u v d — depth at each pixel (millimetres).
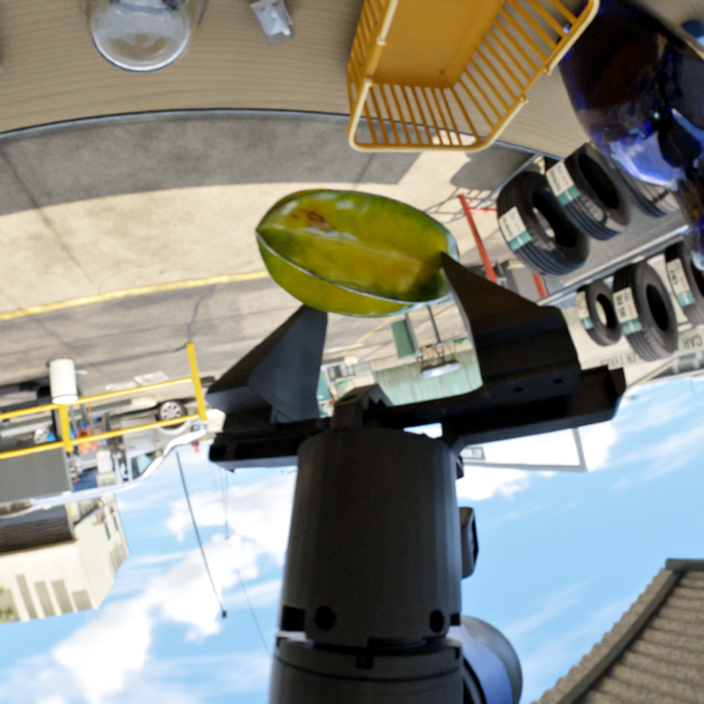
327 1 189
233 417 152
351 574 79
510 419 111
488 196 2073
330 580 79
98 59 175
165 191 1459
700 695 537
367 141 1519
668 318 1430
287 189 1740
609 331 1624
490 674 89
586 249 1842
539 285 2274
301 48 225
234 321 3645
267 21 175
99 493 6857
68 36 148
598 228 1489
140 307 2601
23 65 149
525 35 195
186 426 7781
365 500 89
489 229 2899
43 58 153
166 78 214
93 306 2302
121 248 1762
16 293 1733
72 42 153
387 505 88
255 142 1346
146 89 216
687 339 1429
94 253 1706
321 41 222
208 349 4453
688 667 654
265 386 143
